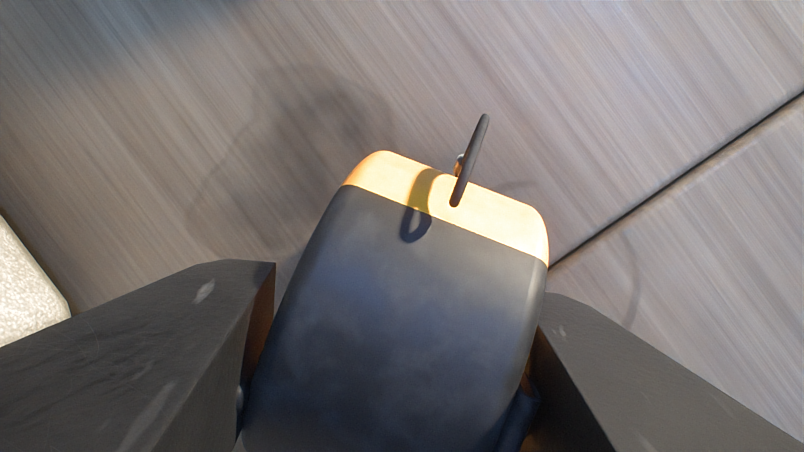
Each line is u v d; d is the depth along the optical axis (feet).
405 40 0.464
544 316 0.299
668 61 0.444
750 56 0.437
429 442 0.256
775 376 0.461
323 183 0.484
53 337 0.214
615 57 0.448
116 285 0.516
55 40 0.497
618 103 0.451
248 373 0.284
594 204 0.462
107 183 0.506
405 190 0.302
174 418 0.176
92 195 0.509
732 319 0.460
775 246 0.450
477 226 0.294
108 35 0.491
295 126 0.482
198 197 0.498
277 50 0.476
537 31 0.452
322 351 0.257
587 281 0.469
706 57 0.440
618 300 0.468
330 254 0.266
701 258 0.457
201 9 0.479
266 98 0.482
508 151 0.465
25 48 0.500
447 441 0.254
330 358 0.257
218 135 0.490
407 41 0.464
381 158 0.333
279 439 0.273
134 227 0.508
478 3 0.454
